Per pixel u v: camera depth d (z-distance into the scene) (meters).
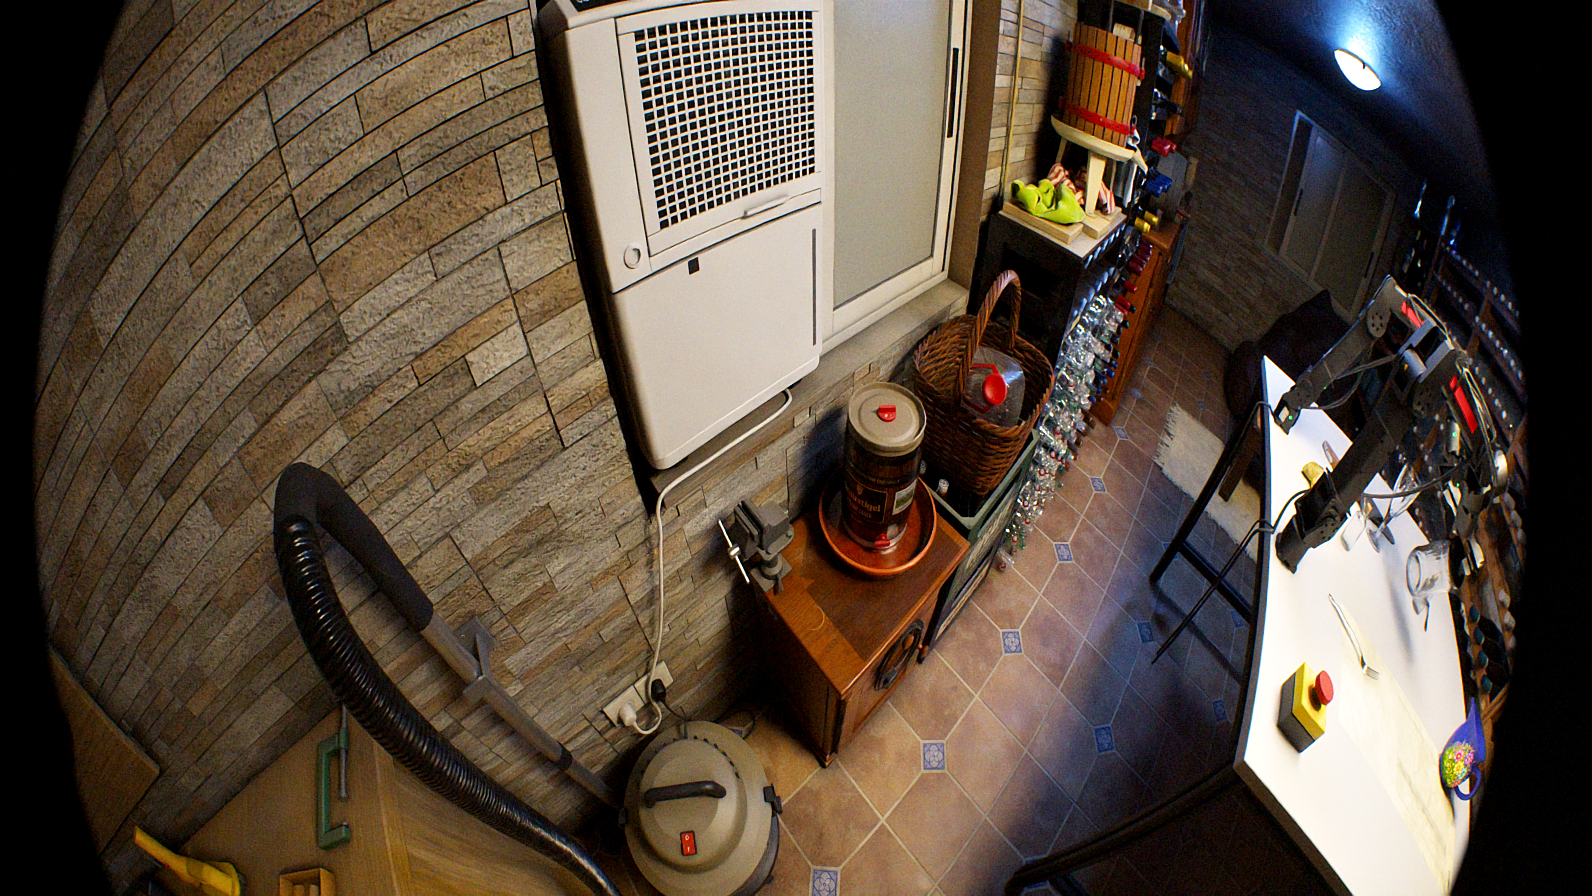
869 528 0.916
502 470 0.529
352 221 0.280
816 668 0.829
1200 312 2.563
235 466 0.244
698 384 0.668
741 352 0.697
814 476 1.038
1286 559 0.433
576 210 0.524
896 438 0.807
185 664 0.197
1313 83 1.002
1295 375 1.616
